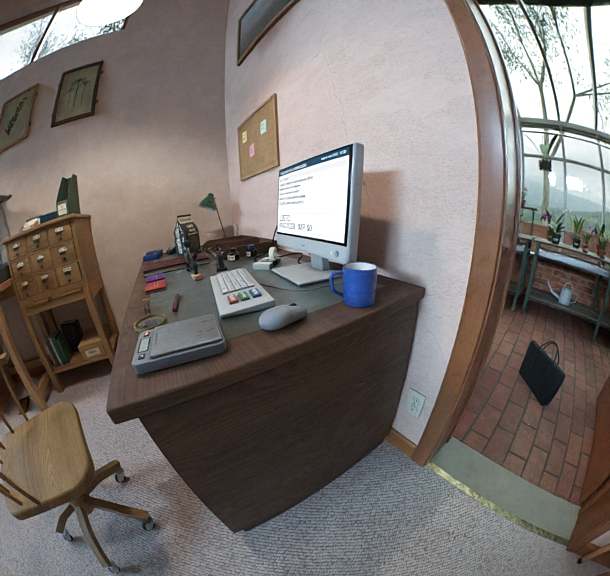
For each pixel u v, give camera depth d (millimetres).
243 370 368
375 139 648
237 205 1805
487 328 555
